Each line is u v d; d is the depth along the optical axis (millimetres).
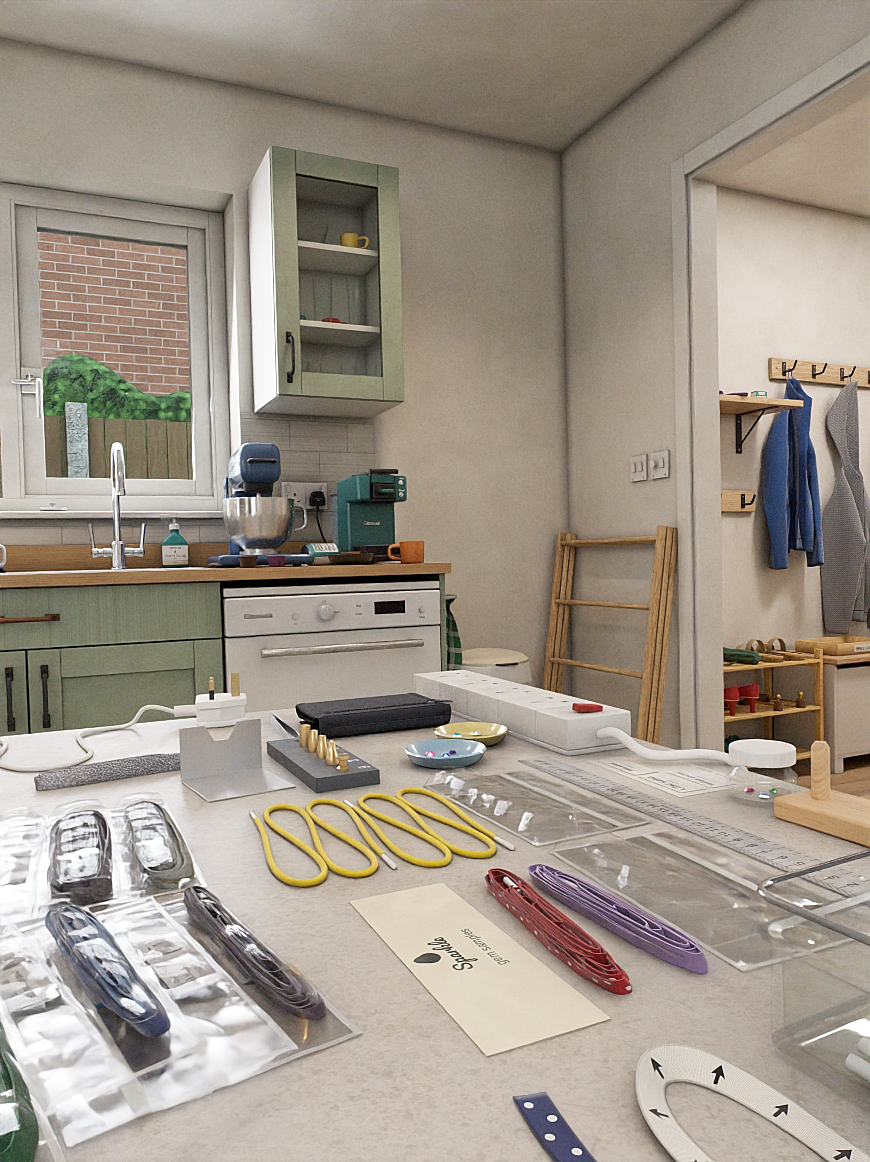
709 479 2625
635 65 2643
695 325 2592
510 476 3143
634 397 2861
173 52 2515
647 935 322
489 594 3115
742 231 3594
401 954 325
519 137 3085
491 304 3097
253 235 2658
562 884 374
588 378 3099
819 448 3806
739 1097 233
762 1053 255
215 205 2785
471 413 3071
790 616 3749
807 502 3618
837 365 3817
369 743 703
